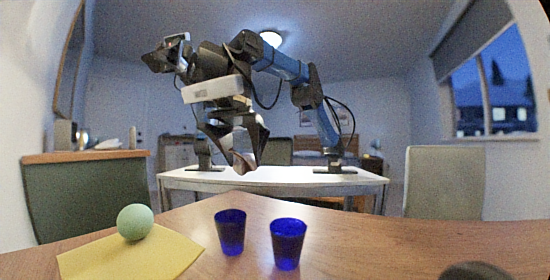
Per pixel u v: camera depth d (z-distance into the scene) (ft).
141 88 7.140
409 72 7.292
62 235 0.851
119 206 1.531
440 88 4.372
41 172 0.747
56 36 0.935
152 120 7.922
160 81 8.121
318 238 0.705
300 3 3.961
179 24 4.542
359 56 6.852
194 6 3.824
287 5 4.088
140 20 3.784
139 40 4.835
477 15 1.440
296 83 1.399
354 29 4.895
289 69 1.160
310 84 1.312
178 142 8.770
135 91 6.878
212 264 0.518
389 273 0.394
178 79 9.216
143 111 7.407
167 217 0.874
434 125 5.111
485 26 1.340
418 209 1.373
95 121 5.169
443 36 3.112
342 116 10.749
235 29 5.320
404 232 0.615
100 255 0.398
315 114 1.507
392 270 0.403
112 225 1.412
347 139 10.527
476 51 1.920
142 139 7.437
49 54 0.901
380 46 5.634
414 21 3.546
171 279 0.399
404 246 0.512
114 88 5.844
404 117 8.295
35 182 0.680
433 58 4.302
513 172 1.222
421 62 5.513
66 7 0.884
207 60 0.687
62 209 0.910
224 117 0.727
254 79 10.787
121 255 0.444
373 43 5.538
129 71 6.382
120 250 0.470
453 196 1.195
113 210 1.454
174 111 9.191
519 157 1.082
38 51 0.635
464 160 1.146
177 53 1.149
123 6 2.927
